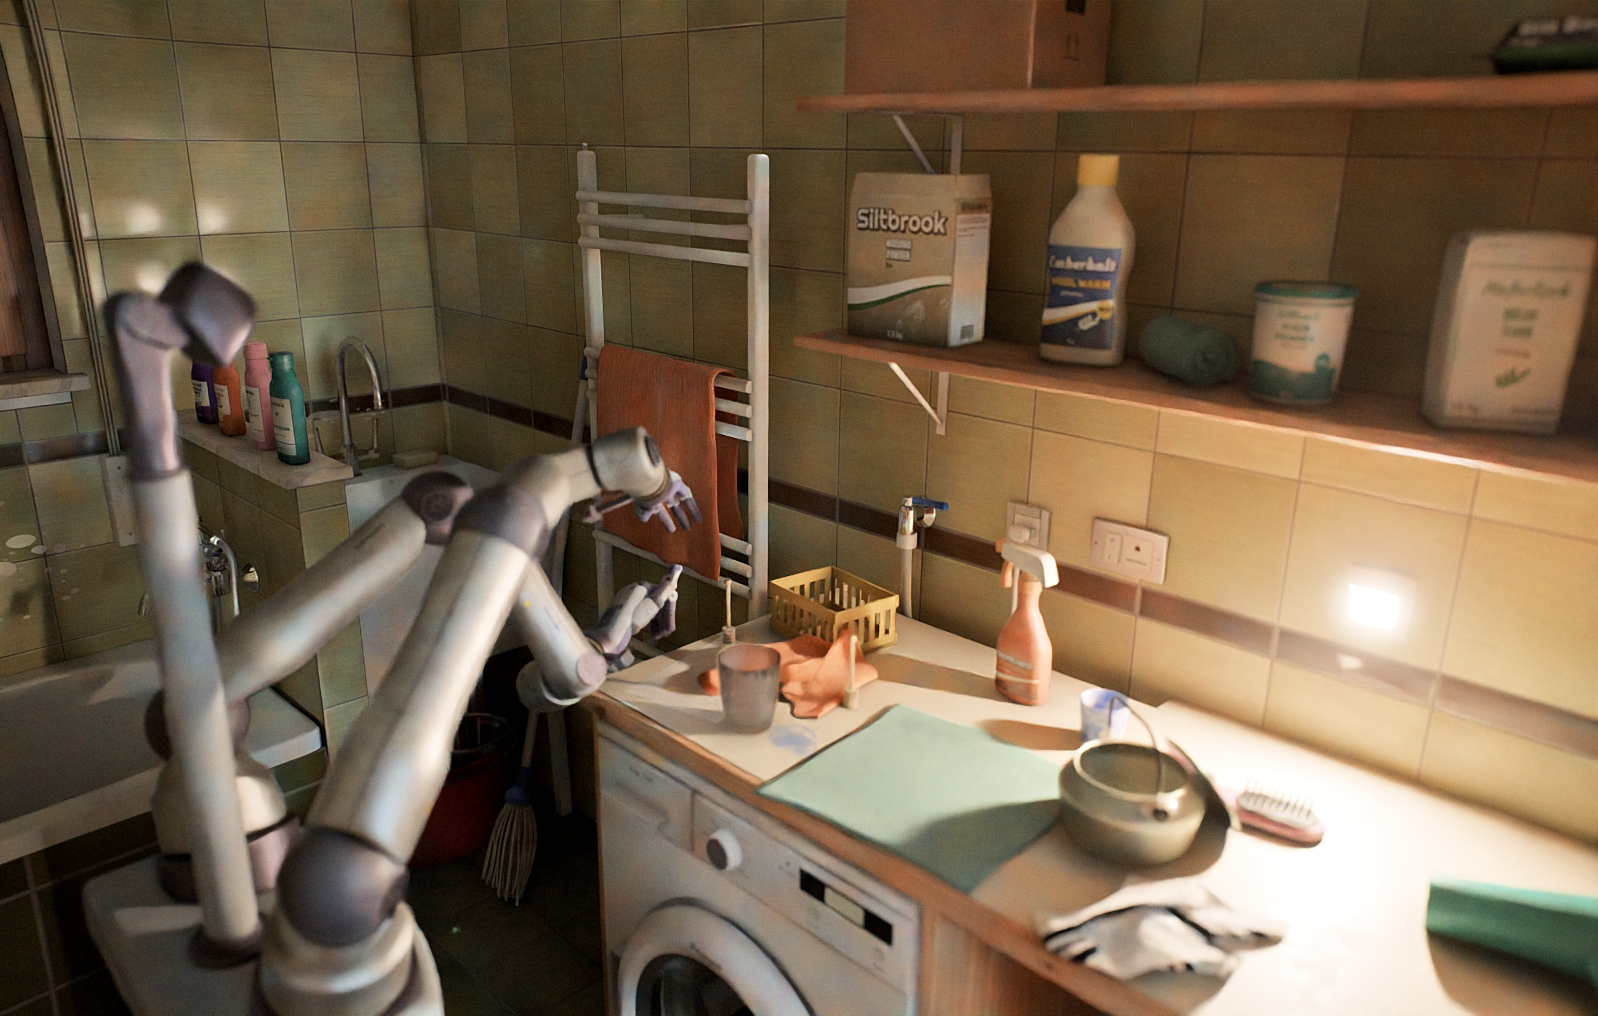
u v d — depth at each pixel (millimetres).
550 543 2650
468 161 2677
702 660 1731
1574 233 1197
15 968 1914
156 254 2444
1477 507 1318
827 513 2076
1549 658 1297
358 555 1394
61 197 2297
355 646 2220
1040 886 1214
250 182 2548
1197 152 1463
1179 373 1373
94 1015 2022
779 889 1423
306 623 1371
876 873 1272
